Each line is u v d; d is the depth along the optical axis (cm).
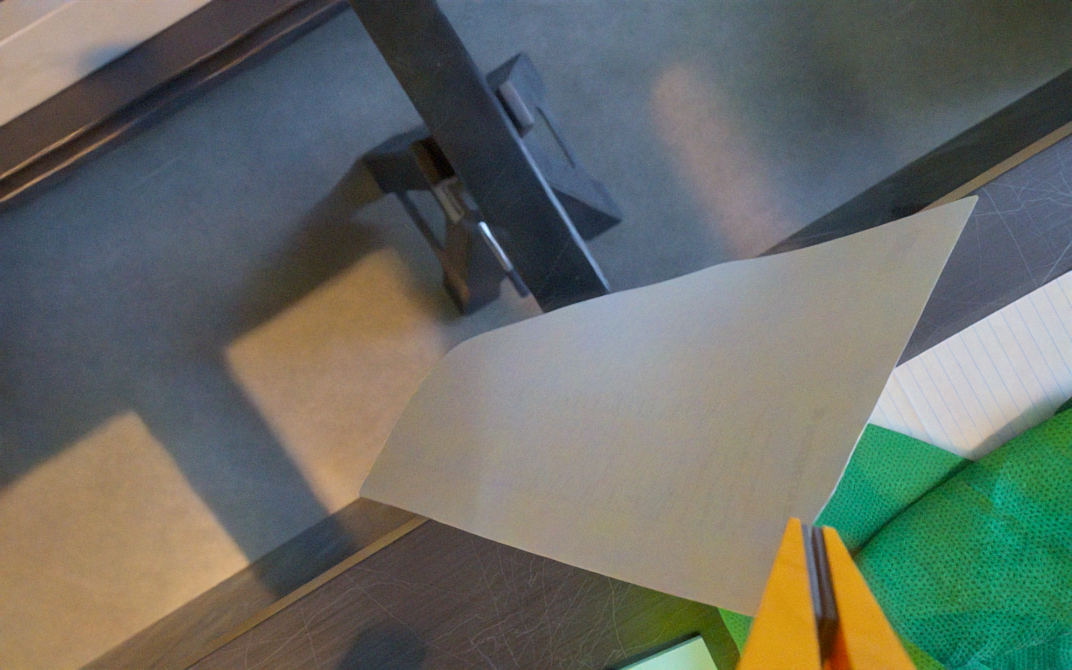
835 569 12.3
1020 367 27.4
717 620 29.3
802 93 80.4
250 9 65.4
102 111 67.1
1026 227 26.6
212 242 83.9
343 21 79.5
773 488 17.5
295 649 29.6
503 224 40.6
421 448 33.3
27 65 60.7
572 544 21.3
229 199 83.0
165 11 63.2
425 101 39.4
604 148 81.7
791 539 13.2
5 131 67.5
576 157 76.3
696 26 79.3
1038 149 26.4
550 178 63.7
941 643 26.8
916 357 27.4
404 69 39.1
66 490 89.4
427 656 29.6
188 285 84.8
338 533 43.3
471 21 79.4
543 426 28.3
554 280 41.1
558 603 29.2
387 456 35.8
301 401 87.2
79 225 83.7
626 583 29.0
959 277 26.9
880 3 78.7
